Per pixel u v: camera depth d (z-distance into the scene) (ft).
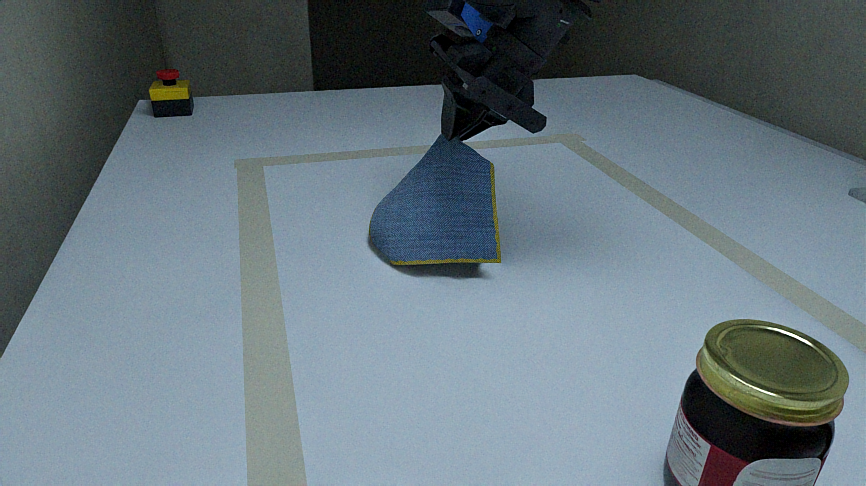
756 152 3.398
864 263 2.297
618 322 1.936
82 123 3.840
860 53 4.265
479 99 1.816
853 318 1.973
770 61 5.034
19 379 1.659
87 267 2.190
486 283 2.132
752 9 5.161
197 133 3.553
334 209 2.655
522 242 2.408
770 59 5.032
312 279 2.139
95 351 1.770
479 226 2.066
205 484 1.362
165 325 1.887
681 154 3.351
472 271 2.203
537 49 1.848
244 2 7.132
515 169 3.113
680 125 3.831
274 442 1.473
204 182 2.902
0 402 1.580
